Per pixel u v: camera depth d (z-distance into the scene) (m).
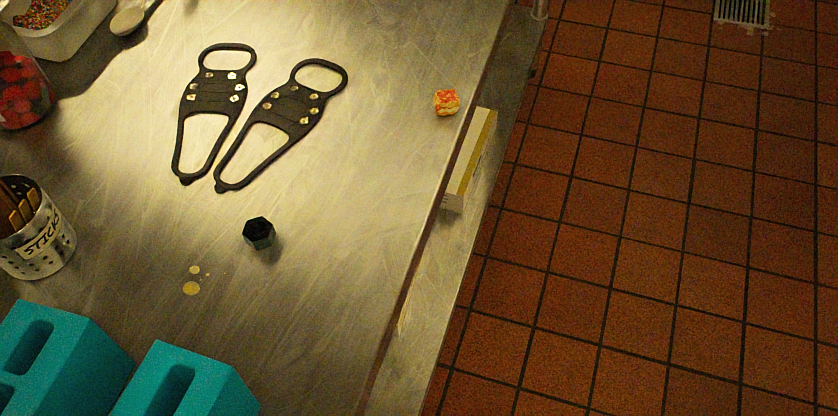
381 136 0.827
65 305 0.714
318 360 0.668
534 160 1.927
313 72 0.894
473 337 1.633
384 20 0.946
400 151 0.813
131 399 0.546
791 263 1.709
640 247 1.753
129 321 0.701
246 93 0.873
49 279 0.733
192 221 0.768
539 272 1.724
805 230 1.764
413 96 0.862
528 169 1.910
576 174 1.893
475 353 1.610
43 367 0.564
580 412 1.521
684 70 2.100
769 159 1.894
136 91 0.888
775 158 1.895
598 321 1.643
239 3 0.979
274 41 0.931
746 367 1.563
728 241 1.752
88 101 0.881
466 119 0.844
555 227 1.798
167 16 0.970
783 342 1.593
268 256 0.738
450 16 0.945
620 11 2.264
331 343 0.678
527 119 2.016
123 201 0.788
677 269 1.713
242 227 0.760
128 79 0.901
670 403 1.524
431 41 0.918
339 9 0.963
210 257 0.740
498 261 1.748
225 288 0.718
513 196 1.860
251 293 0.713
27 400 0.549
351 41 0.924
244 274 0.726
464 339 1.631
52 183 0.807
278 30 0.943
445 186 0.814
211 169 0.809
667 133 1.962
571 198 1.848
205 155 0.822
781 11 2.231
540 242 1.774
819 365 1.559
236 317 0.698
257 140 0.832
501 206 1.846
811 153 1.900
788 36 2.164
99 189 0.799
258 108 0.857
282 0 0.979
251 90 0.880
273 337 0.684
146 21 0.966
